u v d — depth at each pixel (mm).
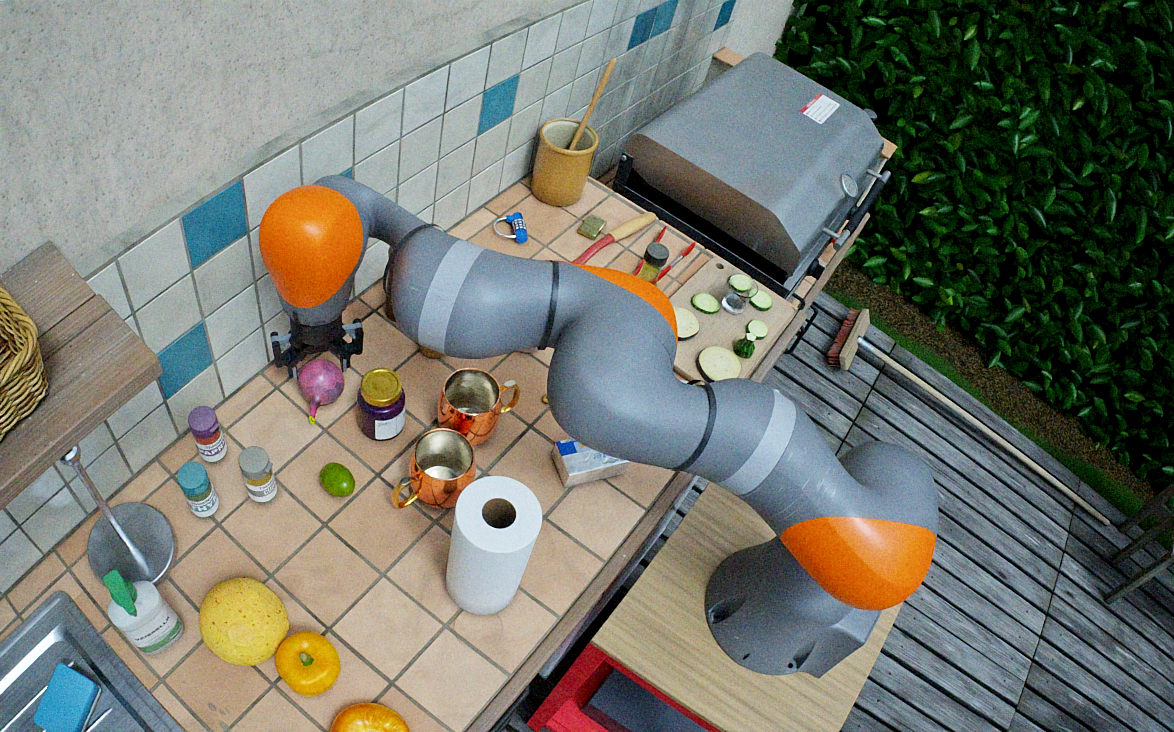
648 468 1239
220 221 921
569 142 1565
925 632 2121
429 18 1069
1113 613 2283
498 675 990
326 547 1051
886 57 2532
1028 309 2742
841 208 1748
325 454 1140
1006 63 2225
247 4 769
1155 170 2104
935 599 2199
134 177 781
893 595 891
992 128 2430
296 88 932
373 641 983
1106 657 2157
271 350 1197
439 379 1265
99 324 662
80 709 785
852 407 2615
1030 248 2579
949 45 2320
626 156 1651
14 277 671
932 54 2372
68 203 712
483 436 1166
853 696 1188
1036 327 2758
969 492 2485
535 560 1106
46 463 581
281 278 912
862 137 1831
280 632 891
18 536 853
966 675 2059
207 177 890
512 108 1391
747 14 2245
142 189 803
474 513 888
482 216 1515
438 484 1053
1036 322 2768
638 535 1162
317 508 1084
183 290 932
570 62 1462
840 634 1116
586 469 1170
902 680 2012
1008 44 2190
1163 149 2014
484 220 1509
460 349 896
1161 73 1883
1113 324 2559
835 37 2592
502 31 1219
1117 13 1839
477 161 1407
